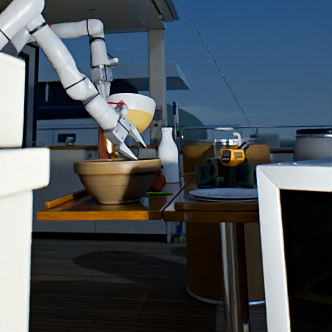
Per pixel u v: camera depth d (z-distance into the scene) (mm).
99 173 1383
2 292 419
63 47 1461
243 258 1425
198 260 2740
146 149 4407
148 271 3294
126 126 1568
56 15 4493
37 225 4441
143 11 4446
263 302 2600
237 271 1408
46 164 511
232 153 1601
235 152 1614
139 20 4779
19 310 450
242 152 1642
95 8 4276
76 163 1452
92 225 4345
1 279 419
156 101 4962
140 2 4153
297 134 3224
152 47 5103
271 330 839
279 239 856
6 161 420
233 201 1299
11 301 435
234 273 1407
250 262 2637
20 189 445
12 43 1946
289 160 4557
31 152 475
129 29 5161
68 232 4430
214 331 2251
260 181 898
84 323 2375
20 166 448
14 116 508
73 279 3132
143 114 1901
